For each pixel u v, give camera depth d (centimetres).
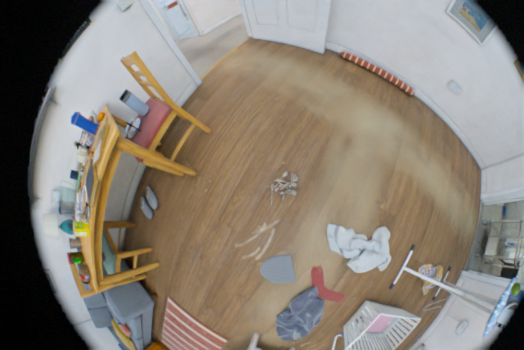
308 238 91.2
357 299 80.6
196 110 113.2
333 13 75.5
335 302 81.3
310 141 102.3
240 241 92.3
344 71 114.9
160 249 91.9
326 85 111.5
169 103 59.4
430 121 103.2
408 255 82.8
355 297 81.1
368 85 111.1
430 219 87.4
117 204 81.4
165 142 109.5
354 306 79.5
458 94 63.6
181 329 74.4
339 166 98.4
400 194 92.9
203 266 89.4
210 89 117.2
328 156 100.0
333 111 106.3
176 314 78.5
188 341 70.8
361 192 94.7
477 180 88.1
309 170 98.8
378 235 87.2
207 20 127.0
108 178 34.0
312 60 118.7
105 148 28.4
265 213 95.0
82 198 25.9
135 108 50.7
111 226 64.4
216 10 120.3
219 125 108.3
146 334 49.9
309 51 122.2
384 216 90.9
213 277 87.7
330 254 88.6
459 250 77.1
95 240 26.6
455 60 39.7
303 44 118.0
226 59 126.0
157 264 86.7
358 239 85.0
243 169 100.7
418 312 69.6
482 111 47.5
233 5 132.8
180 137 109.0
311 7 68.8
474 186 87.4
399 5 33.7
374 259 79.4
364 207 92.9
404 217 89.7
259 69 118.5
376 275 83.3
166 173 103.6
